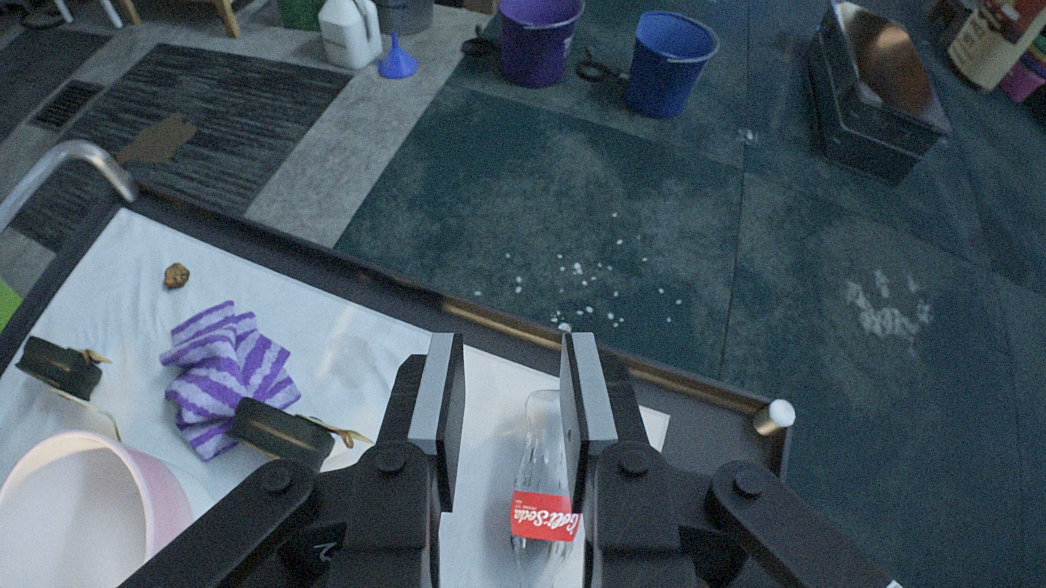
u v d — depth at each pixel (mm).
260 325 443
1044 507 1019
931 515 1057
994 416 1193
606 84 1930
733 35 2188
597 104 1862
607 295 1430
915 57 1638
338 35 1819
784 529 63
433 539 85
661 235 1543
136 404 398
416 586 55
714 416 404
